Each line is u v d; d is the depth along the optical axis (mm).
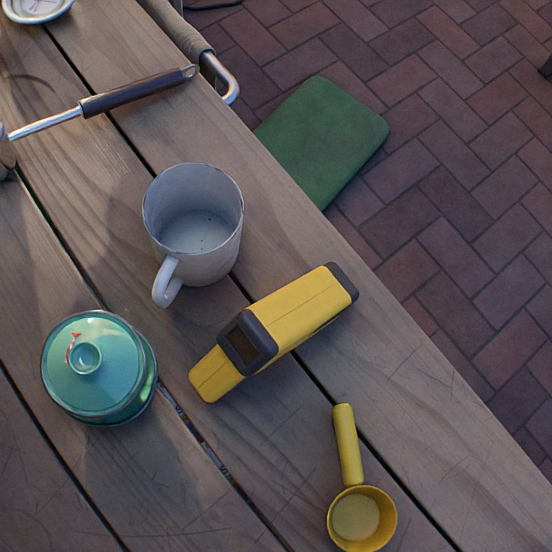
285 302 463
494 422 506
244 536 452
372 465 485
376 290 551
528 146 1596
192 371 479
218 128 610
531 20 1811
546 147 1604
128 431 481
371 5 1766
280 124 1515
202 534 450
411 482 480
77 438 474
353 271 557
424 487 479
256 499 466
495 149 1581
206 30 1670
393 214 1474
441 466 487
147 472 468
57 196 565
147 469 469
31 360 498
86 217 559
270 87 1603
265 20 1702
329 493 472
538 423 1278
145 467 470
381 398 510
